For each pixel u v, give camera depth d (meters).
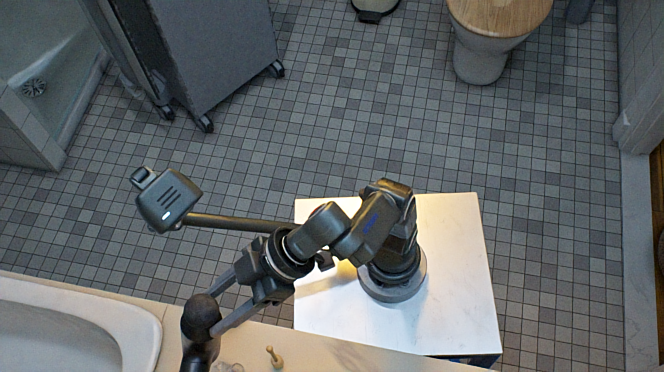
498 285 1.988
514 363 1.863
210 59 2.126
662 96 1.915
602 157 2.199
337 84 2.444
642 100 2.026
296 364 1.062
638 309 1.920
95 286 2.079
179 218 0.886
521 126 2.287
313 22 2.620
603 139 2.236
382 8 2.566
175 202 0.884
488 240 2.069
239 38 2.166
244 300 2.019
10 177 2.324
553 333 1.900
